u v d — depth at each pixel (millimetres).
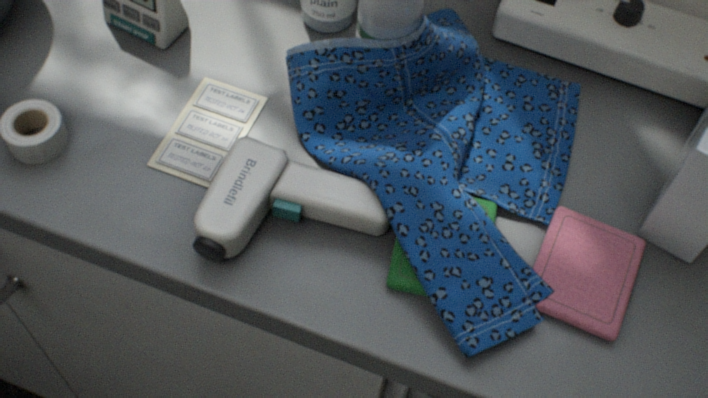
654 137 702
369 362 590
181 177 650
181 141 667
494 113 702
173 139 668
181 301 703
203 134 672
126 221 626
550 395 568
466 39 696
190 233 623
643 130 706
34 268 782
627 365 584
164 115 685
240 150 618
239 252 606
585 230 632
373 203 609
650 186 673
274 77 715
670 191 588
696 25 717
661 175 680
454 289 584
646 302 613
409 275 602
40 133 637
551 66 741
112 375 1013
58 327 924
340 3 716
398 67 641
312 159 668
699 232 601
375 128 684
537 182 666
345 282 608
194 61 720
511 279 600
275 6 764
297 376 749
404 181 615
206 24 746
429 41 637
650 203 663
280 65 723
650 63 696
